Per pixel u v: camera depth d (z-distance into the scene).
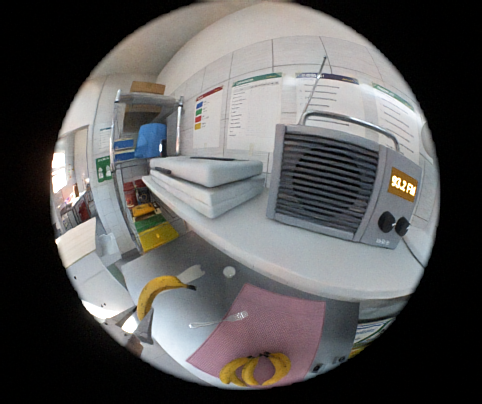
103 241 0.497
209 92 0.416
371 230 0.094
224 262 0.568
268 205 0.172
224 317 0.281
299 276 0.087
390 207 0.072
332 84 0.175
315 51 0.138
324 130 0.106
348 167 0.103
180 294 0.341
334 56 0.112
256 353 0.130
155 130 0.483
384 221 0.072
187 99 0.515
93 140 0.448
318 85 0.201
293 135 0.136
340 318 0.184
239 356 0.116
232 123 0.398
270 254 0.114
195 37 0.321
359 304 0.209
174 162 0.195
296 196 0.153
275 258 0.109
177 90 0.561
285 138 0.142
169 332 0.151
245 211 0.206
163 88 0.526
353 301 0.238
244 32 0.197
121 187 0.984
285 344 0.154
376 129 0.086
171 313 0.239
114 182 0.326
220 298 0.367
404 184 0.051
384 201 0.078
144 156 0.483
